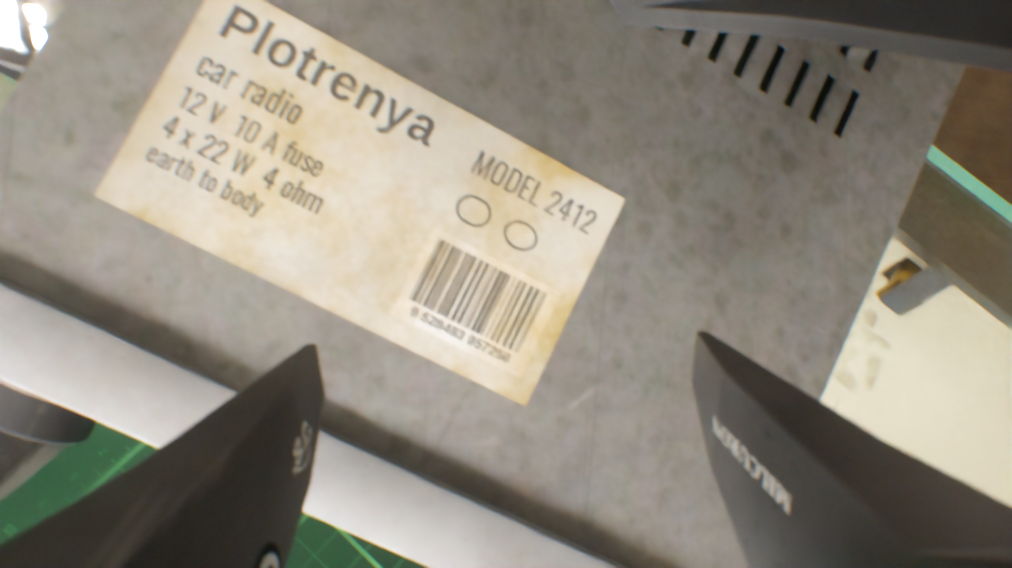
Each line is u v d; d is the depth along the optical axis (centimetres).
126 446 22.9
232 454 9.3
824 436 9.2
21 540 7.7
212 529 8.8
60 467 22.4
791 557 9.5
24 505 21.8
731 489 11.1
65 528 7.8
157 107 15.2
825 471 8.5
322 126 15.8
